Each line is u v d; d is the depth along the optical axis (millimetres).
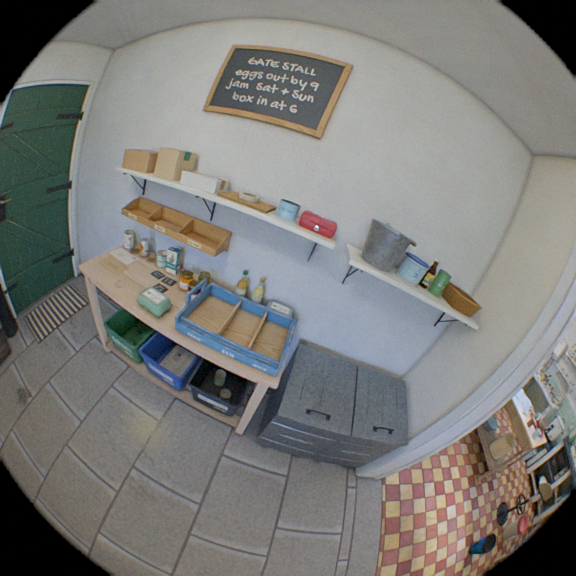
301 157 873
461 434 718
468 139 653
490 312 789
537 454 877
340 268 1073
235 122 833
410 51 486
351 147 815
